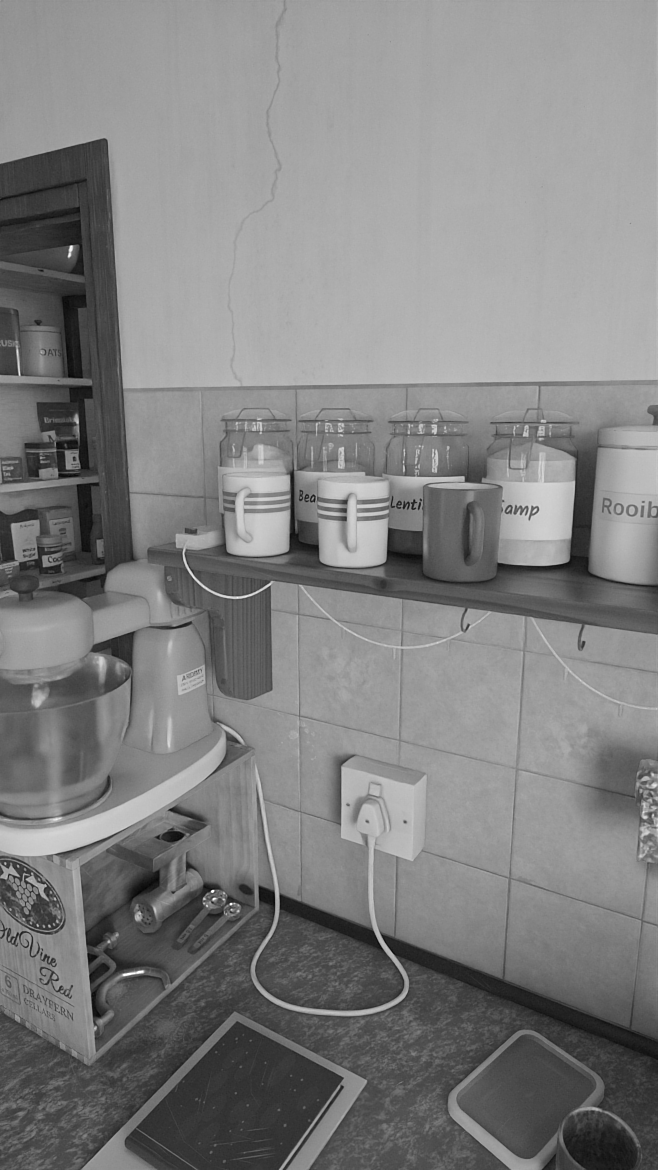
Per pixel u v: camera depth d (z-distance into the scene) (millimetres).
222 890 1264
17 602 911
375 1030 1028
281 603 1167
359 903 1206
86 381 2512
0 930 1016
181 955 1152
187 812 1301
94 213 1186
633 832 954
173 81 1083
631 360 850
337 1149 863
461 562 767
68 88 1183
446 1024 1038
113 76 1134
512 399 924
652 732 917
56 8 1164
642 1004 994
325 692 1157
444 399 968
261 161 1037
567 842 1003
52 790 902
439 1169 840
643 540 751
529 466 811
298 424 1087
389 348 996
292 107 998
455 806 1080
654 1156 855
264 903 1291
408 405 995
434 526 772
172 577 984
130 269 1192
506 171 878
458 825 1083
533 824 1023
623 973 999
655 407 763
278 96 1005
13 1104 918
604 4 796
